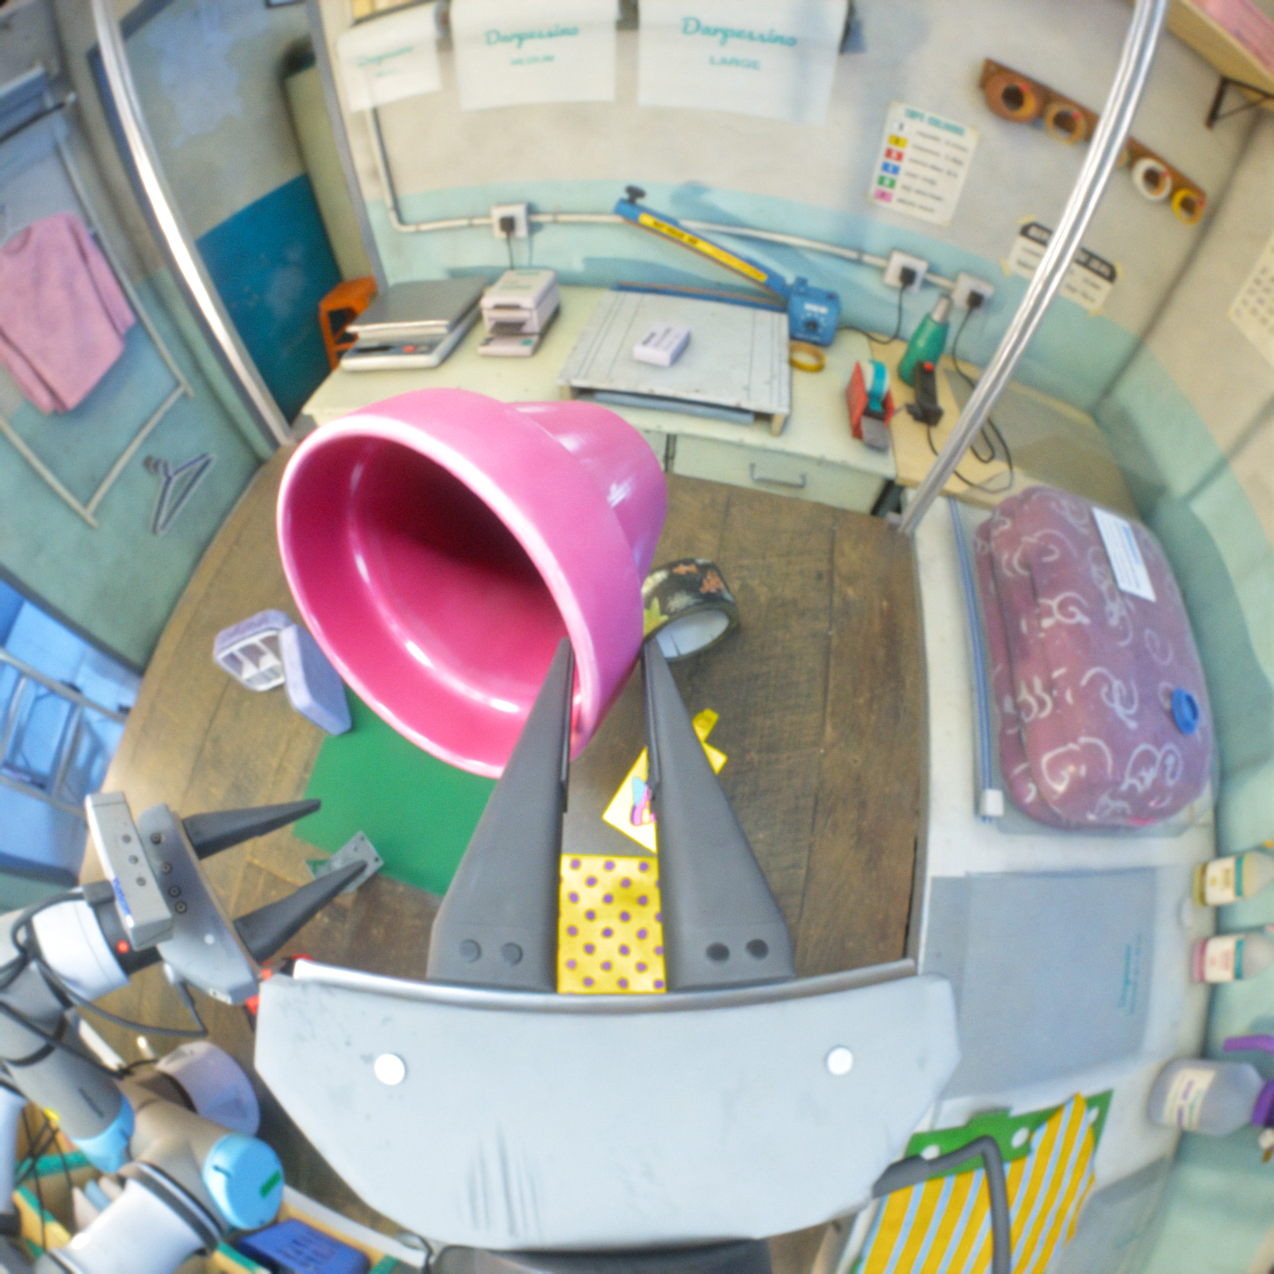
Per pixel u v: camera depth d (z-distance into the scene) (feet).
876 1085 0.219
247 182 3.827
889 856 1.506
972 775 1.996
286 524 0.507
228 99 2.588
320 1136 0.167
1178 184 1.225
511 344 3.155
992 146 1.843
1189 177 1.121
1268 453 1.463
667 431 2.887
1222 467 1.916
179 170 2.711
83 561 3.647
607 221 3.114
